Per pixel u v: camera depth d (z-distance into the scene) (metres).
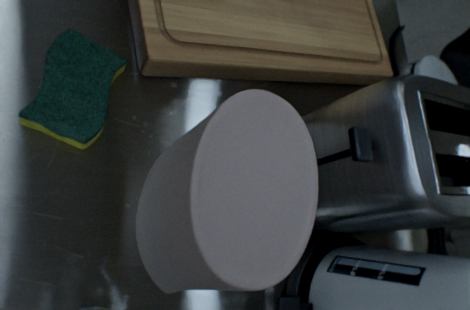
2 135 0.307
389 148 0.309
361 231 0.382
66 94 0.319
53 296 0.298
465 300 0.269
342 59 0.520
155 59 0.358
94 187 0.336
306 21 0.495
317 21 0.508
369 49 0.559
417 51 2.555
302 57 0.476
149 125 0.380
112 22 0.387
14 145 0.310
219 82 0.443
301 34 0.482
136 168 0.362
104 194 0.339
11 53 0.327
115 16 0.391
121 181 0.351
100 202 0.336
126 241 0.339
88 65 0.336
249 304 0.390
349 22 0.549
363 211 0.335
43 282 0.297
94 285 0.316
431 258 0.329
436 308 0.281
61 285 0.303
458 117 0.391
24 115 0.296
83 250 0.318
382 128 0.316
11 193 0.300
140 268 0.340
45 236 0.305
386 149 0.311
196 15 0.396
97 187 0.337
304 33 0.486
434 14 2.853
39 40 0.343
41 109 0.305
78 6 0.372
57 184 0.320
